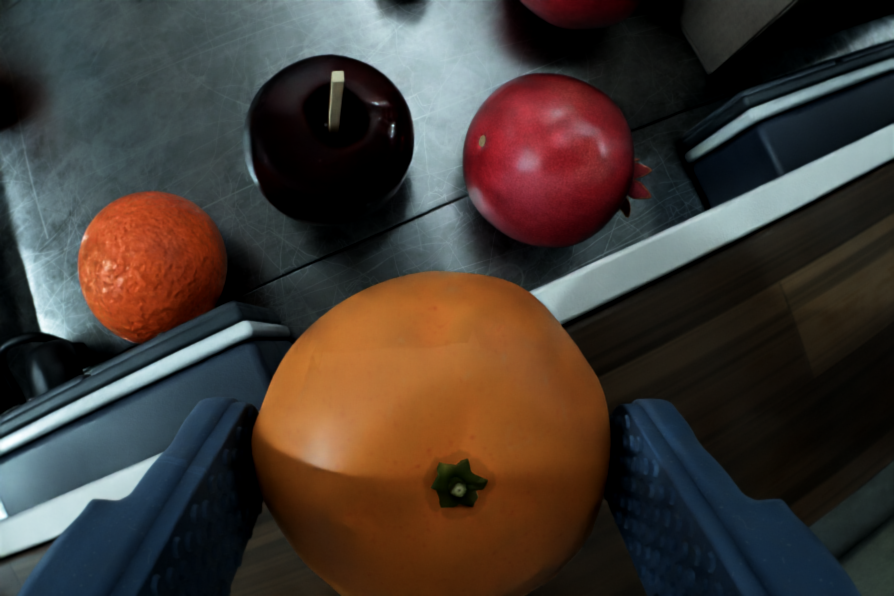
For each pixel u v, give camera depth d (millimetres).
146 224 255
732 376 197
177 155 348
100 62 348
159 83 350
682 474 88
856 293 203
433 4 365
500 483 96
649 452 98
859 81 288
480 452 94
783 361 199
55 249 338
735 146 307
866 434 200
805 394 199
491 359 94
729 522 74
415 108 360
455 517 95
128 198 266
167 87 350
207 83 352
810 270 202
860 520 1291
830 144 283
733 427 196
